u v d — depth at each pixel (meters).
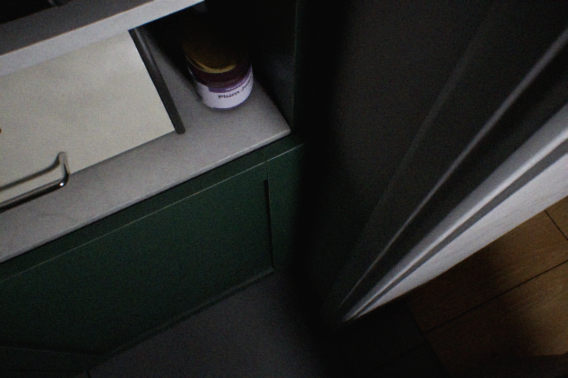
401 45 0.397
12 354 0.860
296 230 1.040
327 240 0.988
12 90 0.522
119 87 0.556
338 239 0.896
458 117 0.326
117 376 1.392
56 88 0.534
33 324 0.808
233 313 1.445
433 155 0.379
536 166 0.314
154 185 0.620
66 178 0.564
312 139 0.706
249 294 1.463
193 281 1.049
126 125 0.589
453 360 1.407
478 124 0.311
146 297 0.984
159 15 0.373
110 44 0.534
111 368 1.398
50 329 0.873
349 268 0.812
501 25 0.256
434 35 0.351
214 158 0.633
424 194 0.426
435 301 1.459
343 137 0.620
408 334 1.428
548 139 0.273
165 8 0.370
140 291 0.929
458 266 1.492
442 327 1.435
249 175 0.657
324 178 0.794
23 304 0.714
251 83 0.635
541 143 0.279
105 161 0.631
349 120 0.575
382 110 0.481
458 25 0.324
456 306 1.455
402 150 0.480
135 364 1.401
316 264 1.241
